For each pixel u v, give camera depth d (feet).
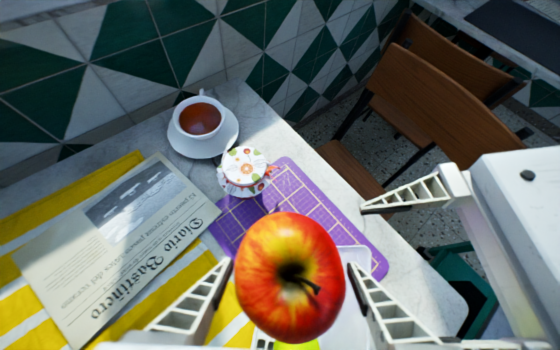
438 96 1.857
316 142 4.662
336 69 3.885
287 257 0.384
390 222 4.039
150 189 1.372
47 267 1.139
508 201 0.383
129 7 1.360
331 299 0.368
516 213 0.371
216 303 0.350
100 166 1.435
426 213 4.194
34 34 1.178
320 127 4.851
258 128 1.698
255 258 0.387
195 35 1.763
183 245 1.249
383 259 1.348
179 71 1.899
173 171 1.439
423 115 2.041
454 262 3.106
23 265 1.133
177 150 1.471
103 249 1.201
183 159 1.517
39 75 1.311
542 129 5.485
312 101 4.192
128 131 1.570
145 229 1.266
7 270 1.134
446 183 0.465
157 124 1.621
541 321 0.335
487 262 0.451
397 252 1.385
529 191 0.380
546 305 0.339
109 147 1.501
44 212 1.276
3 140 1.425
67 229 1.227
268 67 2.634
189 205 1.352
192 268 1.226
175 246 1.243
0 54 1.149
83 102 1.576
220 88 1.838
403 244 1.412
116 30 1.400
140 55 1.600
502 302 0.425
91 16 1.275
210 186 1.451
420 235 3.988
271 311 0.363
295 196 1.471
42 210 1.280
